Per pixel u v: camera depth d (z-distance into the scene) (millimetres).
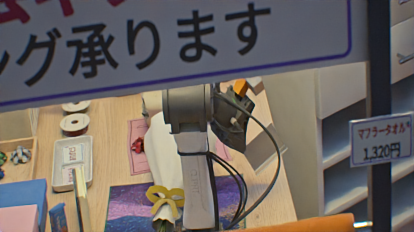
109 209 2340
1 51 1093
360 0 1102
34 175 2471
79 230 2287
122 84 1118
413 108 3165
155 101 2521
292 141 3040
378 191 1184
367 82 1146
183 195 2240
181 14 1092
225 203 2312
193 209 1952
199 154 1886
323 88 2847
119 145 2574
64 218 2161
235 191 2347
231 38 1107
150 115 2539
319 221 1204
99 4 1081
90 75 1111
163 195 2266
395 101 3212
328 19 1107
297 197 3102
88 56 1103
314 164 2969
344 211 3326
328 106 2879
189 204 1949
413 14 2969
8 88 1110
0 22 1080
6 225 2098
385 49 1116
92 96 1121
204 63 1116
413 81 3305
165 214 2214
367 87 1149
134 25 1093
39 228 2207
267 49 1116
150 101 2520
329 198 3098
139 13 1088
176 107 1841
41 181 2348
